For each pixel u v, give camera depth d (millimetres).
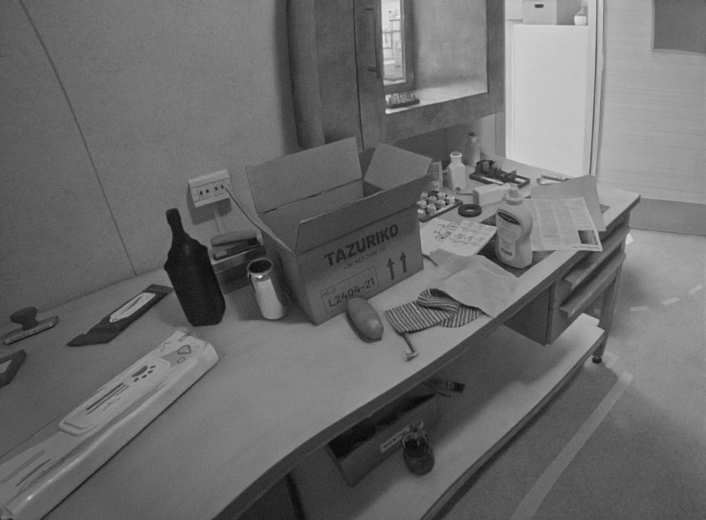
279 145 1039
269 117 1002
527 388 1142
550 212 1162
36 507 356
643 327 1660
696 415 1131
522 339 1381
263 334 629
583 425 1162
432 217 1140
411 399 1078
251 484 377
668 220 2480
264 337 621
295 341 627
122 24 661
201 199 836
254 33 922
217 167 898
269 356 576
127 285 706
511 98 3571
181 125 803
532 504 891
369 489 772
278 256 713
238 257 821
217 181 869
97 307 642
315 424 458
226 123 904
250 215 629
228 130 911
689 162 2340
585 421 1179
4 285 609
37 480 366
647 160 2440
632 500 888
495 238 1034
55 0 589
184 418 445
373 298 783
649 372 1380
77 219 655
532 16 2770
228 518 364
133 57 688
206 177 845
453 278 805
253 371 536
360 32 969
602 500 893
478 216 1158
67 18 602
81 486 386
